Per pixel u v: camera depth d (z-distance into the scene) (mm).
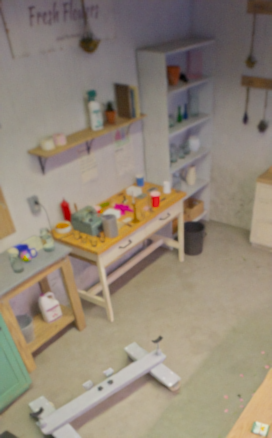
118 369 3368
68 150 3278
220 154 4630
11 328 2977
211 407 3084
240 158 4535
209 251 4702
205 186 4935
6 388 2926
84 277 4052
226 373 3334
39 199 3221
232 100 4184
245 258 4593
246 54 3851
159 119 3753
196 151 4514
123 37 3311
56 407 3086
